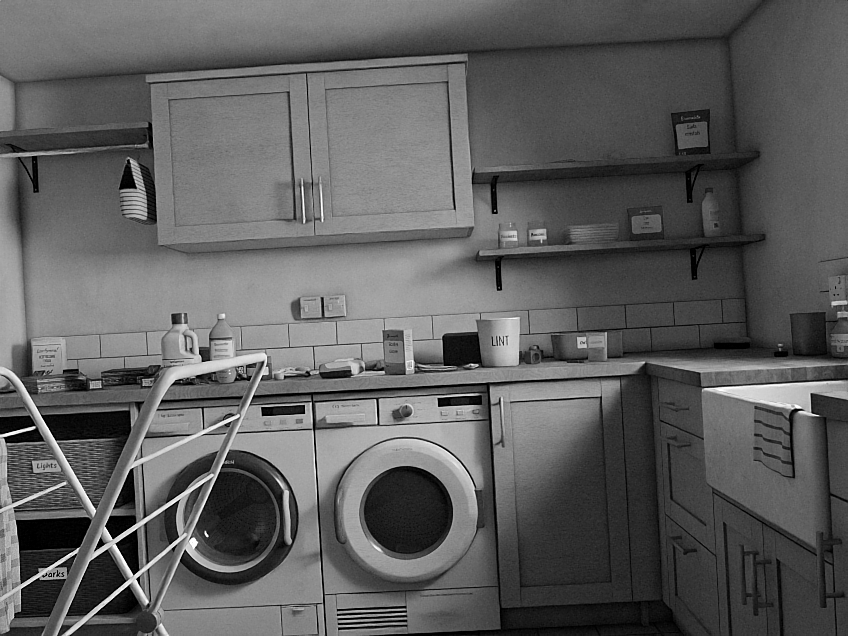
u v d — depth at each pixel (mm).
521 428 2487
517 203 3086
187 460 2533
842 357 2125
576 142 3083
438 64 2789
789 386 1917
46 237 3125
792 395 1916
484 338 2638
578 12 2743
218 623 2529
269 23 2687
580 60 3085
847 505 1293
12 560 1289
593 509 2481
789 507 1461
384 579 2483
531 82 3088
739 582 1820
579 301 3078
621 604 2538
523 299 3083
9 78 3072
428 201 2791
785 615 1574
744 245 3038
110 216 3120
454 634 2530
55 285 3123
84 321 3119
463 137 2782
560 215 3082
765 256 2850
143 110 3120
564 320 3069
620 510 2471
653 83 3078
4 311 2972
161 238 2802
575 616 2541
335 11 2618
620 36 3004
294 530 2501
